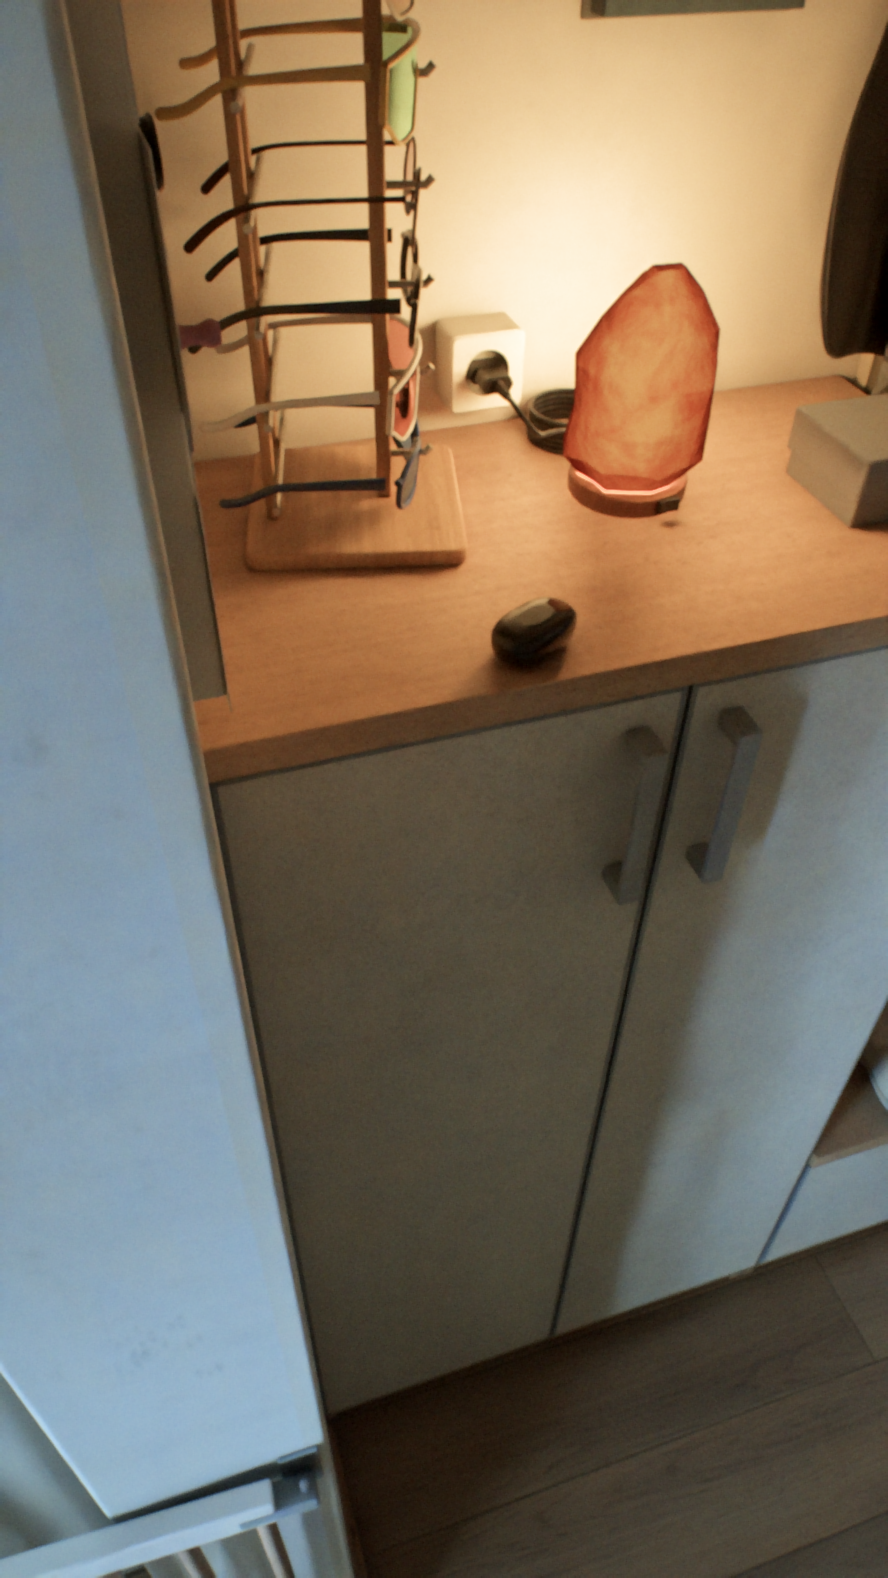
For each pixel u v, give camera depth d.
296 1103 0.975
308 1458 0.868
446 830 0.796
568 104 0.840
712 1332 1.701
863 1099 1.519
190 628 0.462
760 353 1.040
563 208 0.892
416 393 0.799
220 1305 0.646
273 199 0.819
